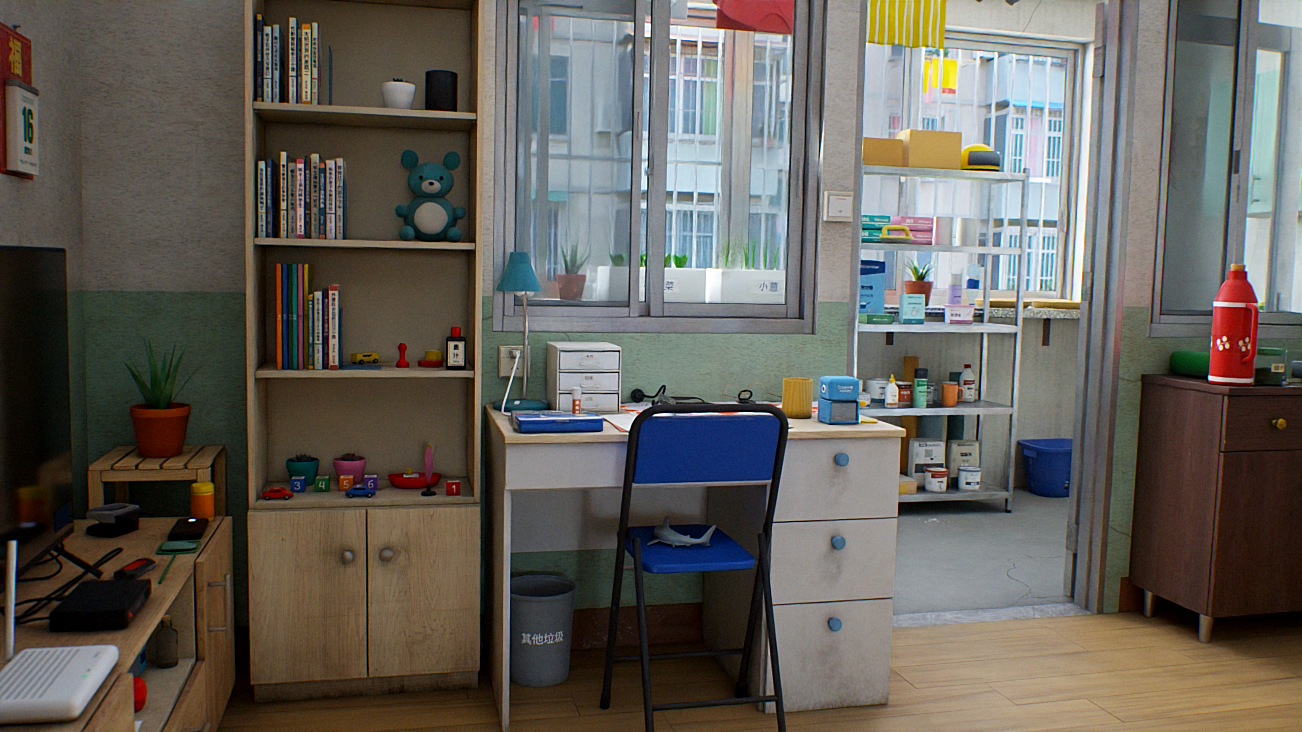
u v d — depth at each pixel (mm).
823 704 2651
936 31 4501
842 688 2659
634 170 2974
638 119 2944
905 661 2997
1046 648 3121
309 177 2547
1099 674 2920
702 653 2629
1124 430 3413
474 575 2649
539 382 2945
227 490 2775
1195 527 3173
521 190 2911
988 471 5484
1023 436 5515
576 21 2903
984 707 2684
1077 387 3571
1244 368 3060
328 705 2606
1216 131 3422
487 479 2862
